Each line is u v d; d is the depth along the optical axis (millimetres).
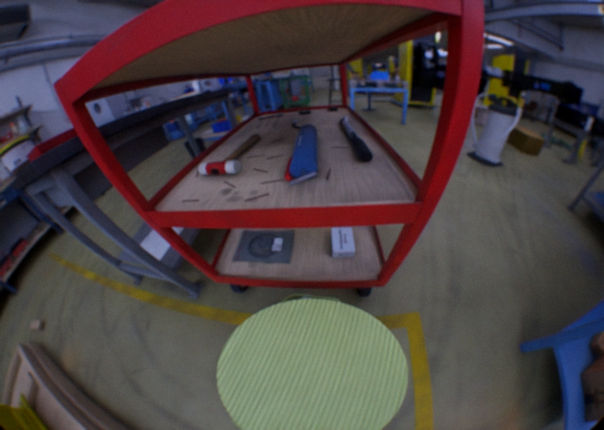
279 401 179
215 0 91
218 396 347
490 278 546
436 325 472
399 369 200
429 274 649
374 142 525
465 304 499
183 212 316
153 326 563
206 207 355
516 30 1569
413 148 1647
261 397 186
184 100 640
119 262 667
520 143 1412
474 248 688
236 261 628
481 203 914
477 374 270
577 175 892
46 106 1081
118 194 1713
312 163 360
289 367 233
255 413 158
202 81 917
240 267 605
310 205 321
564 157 1235
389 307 576
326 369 225
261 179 417
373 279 509
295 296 393
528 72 2655
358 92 5970
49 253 962
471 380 261
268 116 997
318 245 648
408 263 715
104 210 1458
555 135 2037
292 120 876
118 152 458
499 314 412
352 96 2261
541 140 1174
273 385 205
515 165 1211
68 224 449
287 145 577
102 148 230
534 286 426
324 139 585
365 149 415
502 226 739
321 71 9080
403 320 522
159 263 537
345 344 260
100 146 225
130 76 221
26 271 744
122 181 278
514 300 426
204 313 629
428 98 3214
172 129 3397
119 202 1540
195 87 1622
